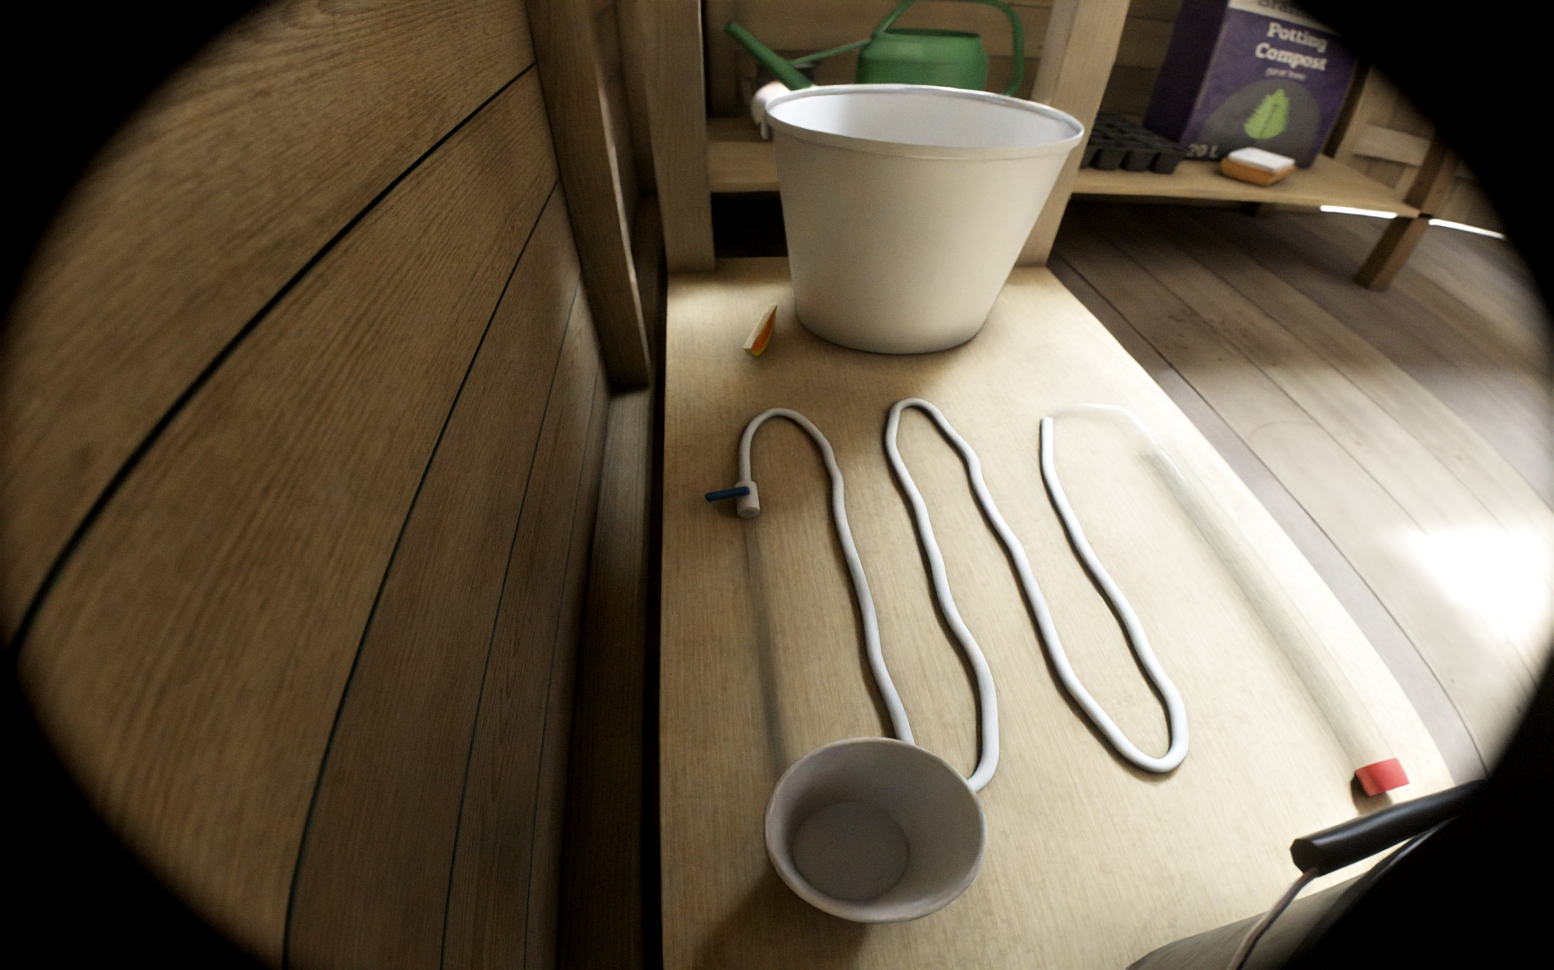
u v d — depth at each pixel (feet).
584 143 1.927
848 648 1.482
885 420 2.103
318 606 0.675
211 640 0.511
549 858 1.332
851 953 1.022
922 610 1.560
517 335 1.491
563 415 1.883
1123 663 1.452
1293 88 3.373
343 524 0.742
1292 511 2.449
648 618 2.075
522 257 1.561
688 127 2.341
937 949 1.024
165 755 0.435
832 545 1.709
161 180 0.460
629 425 2.583
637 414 2.636
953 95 2.264
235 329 0.570
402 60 0.896
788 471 1.919
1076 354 2.413
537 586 1.498
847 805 1.181
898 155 1.690
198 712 0.482
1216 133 3.622
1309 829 1.148
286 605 0.621
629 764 1.591
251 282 0.592
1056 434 2.059
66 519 0.381
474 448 1.182
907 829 1.128
